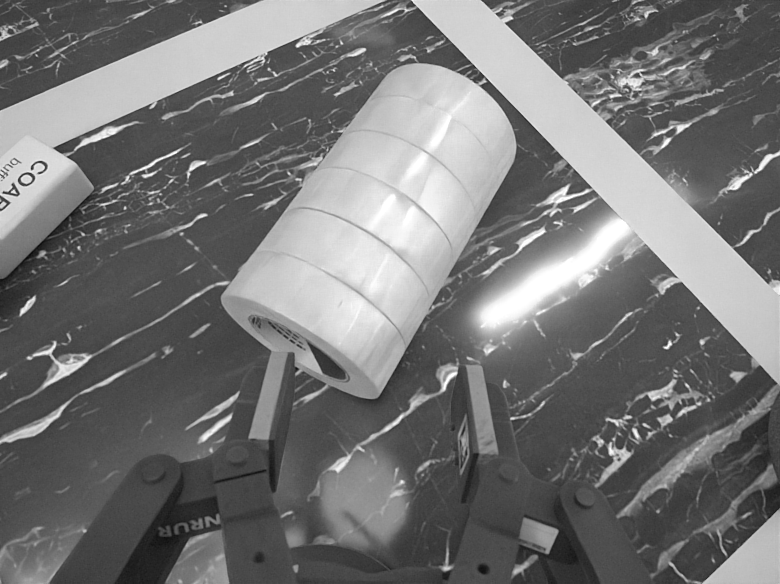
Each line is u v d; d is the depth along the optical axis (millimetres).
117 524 124
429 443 271
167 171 319
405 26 373
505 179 331
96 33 354
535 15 385
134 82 341
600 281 310
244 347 283
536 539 146
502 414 170
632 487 269
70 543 244
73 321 282
